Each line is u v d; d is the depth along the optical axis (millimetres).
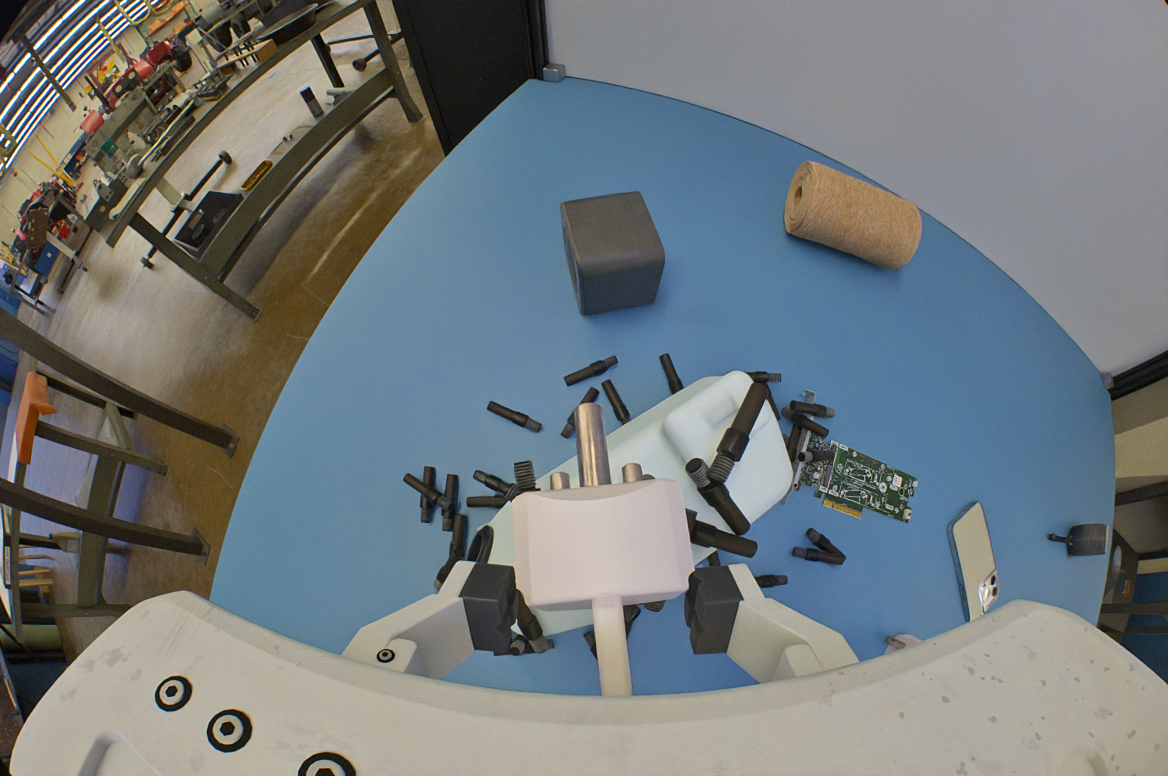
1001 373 391
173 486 1092
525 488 181
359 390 377
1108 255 238
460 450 361
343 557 327
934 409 374
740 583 83
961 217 433
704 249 428
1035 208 311
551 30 458
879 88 340
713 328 398
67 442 547
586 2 393
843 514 342
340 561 326
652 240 317
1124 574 610
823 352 393
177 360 1272
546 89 533
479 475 343
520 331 396
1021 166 279
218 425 1181
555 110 511
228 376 1244
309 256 1408
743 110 494
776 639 67
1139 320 237
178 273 1444
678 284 413
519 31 675
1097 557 288
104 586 869
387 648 58
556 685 298
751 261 425
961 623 295
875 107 371
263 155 1711
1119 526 736
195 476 1113
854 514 340
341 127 1311
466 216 443
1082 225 253
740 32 367
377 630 62
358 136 1666
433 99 826
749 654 73
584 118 503
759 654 71
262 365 1257
